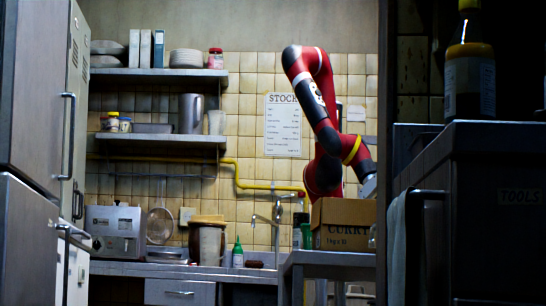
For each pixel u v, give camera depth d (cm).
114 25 564.8
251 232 536.7
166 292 483.3
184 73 529.5
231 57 549.8
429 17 191.2
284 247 532.5
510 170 133.1
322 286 412.2
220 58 535.3
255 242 535.7
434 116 188.7
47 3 308.5
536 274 131.0
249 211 538.3
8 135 265.1
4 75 267.2
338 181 417.1
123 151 555.4
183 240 543.3
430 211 149.8
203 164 545.9
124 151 555.3
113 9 566.0
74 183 465.4
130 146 552.0
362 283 519.7
